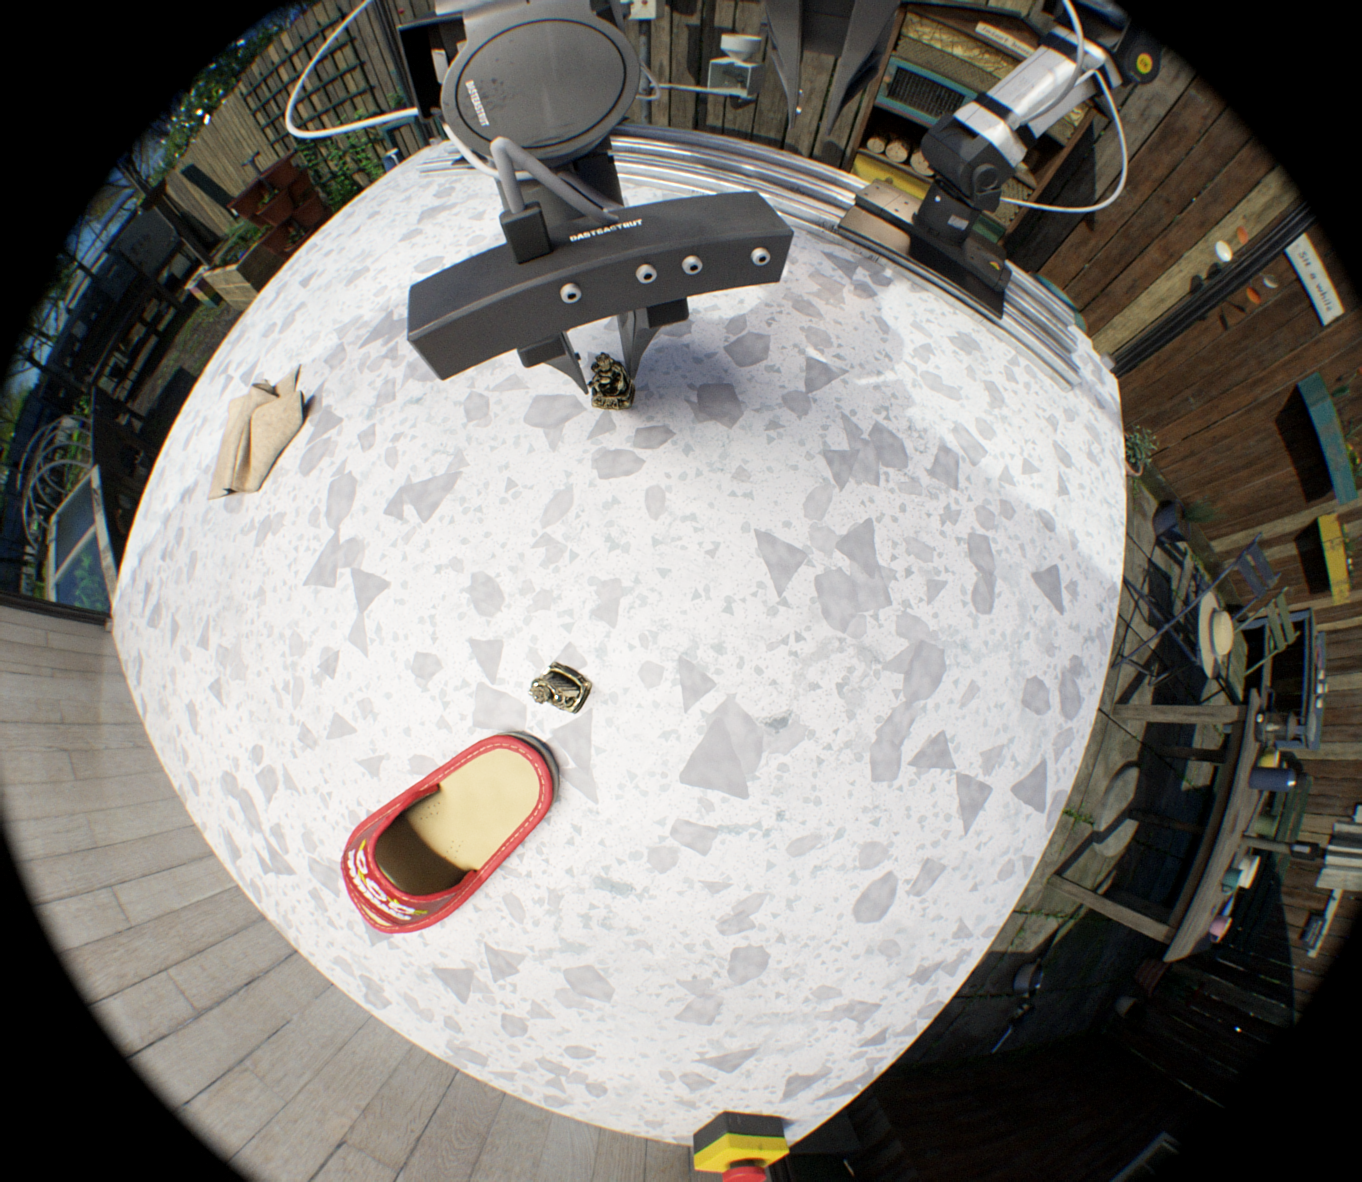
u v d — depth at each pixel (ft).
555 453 0.930
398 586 0.868
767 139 3.109
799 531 0.930
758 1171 0.421
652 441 0.944
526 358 0.517
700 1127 0.652
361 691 0.826
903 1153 1.429
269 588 0.841
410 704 0.832
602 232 0.304
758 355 0.996
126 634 0.730
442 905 0.668
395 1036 0.624
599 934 0.778
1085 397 1.088
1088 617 0.949
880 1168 1.389
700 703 0.868
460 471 0.914
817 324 1.026
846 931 0.802
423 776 0.809
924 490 0.965
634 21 1.457
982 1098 2.158
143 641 0.746
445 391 0.945
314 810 0.764
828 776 0.858
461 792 0.766
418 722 0.827
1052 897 3.534
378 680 0.833
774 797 0.847
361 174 3.995
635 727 0.855
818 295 1.047
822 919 0.806
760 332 1.009
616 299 0.357
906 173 2.351
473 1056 0.665
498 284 0.293
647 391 0.964
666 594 0.896
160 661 0.751
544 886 0.790
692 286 0.371
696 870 0.815
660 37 1.723
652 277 0.333
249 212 1.705
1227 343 1.485
